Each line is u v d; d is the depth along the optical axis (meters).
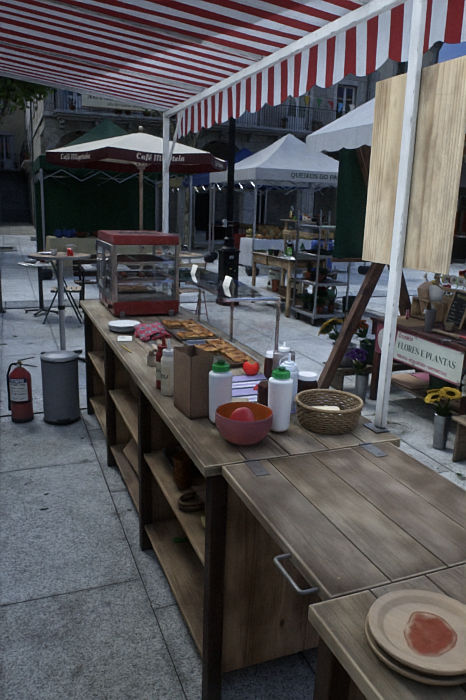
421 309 4.799
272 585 1.798
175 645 2.084
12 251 16.812
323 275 7.837
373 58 1.966
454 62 1.497
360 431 1.866
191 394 1.893
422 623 0.947
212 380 1.835
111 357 3.339
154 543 2.479
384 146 1.804
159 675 1.943
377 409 1.888
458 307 4.416
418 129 1.650
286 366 1.988
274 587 1.803
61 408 4.093
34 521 2.868
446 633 0.923
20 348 6.216
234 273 9.232
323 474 1.559
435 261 1.621
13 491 3.157
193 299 9.507
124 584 2.415
